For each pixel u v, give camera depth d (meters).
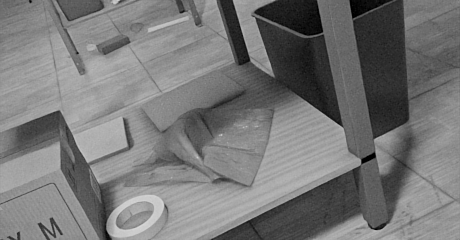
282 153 1.079
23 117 2.253
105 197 1.135
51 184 0.846
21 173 0.864
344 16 0.853
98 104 2.138
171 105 1.428
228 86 1.401
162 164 1.184
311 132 1.115
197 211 0.994
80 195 0.907
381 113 1.334
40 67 2.824
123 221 1.031
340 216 1.155
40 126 1.014
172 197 1.059
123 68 2.431
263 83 1.394
